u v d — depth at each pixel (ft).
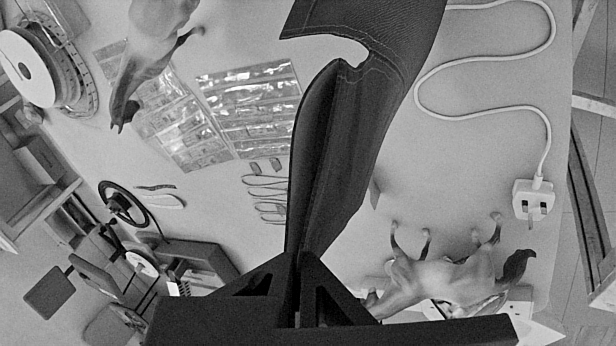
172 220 2.652
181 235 2.761
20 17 1.806
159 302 0.283
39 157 8.072
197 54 1.545
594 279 1.574
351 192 0.678
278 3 1.260
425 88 1.273
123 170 2.450
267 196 2.014
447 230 1.692
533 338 4.000
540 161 1.201
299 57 1.379
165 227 2.779
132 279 11.414
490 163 1.368
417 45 0.800
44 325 8.961
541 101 1.132
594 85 3.121
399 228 1.805
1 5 1.797
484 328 0.247
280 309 0.292
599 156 3.551
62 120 2.346
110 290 8.707
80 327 9.934
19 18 1.814
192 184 2.228
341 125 0.509
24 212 8.515
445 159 1.438
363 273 2.185
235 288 0.343
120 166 2.431
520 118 1.202
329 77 0.490
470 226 1.621
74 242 9.611
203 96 1.699
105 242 10.952
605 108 2.813
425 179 1.542
